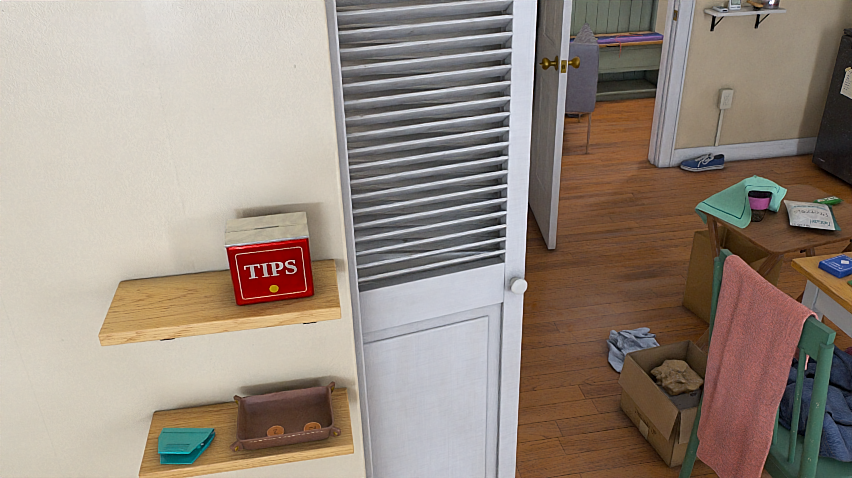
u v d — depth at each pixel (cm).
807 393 177.0
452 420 159.1
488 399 160.9
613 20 579.1
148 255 96.5
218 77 87.5
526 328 300.6
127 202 92.7
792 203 240.3
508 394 160.9
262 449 100.4
